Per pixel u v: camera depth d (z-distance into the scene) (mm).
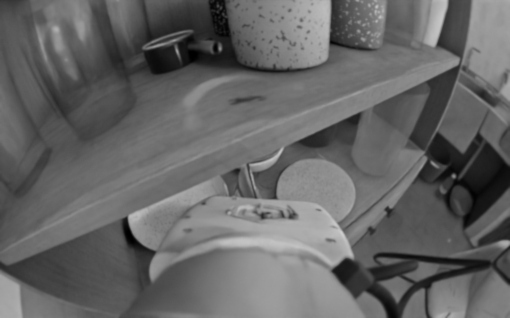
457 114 718
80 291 128
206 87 129
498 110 542
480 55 587
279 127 95
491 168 762
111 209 76
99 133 105
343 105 108
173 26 287
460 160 1120
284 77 127
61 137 121
